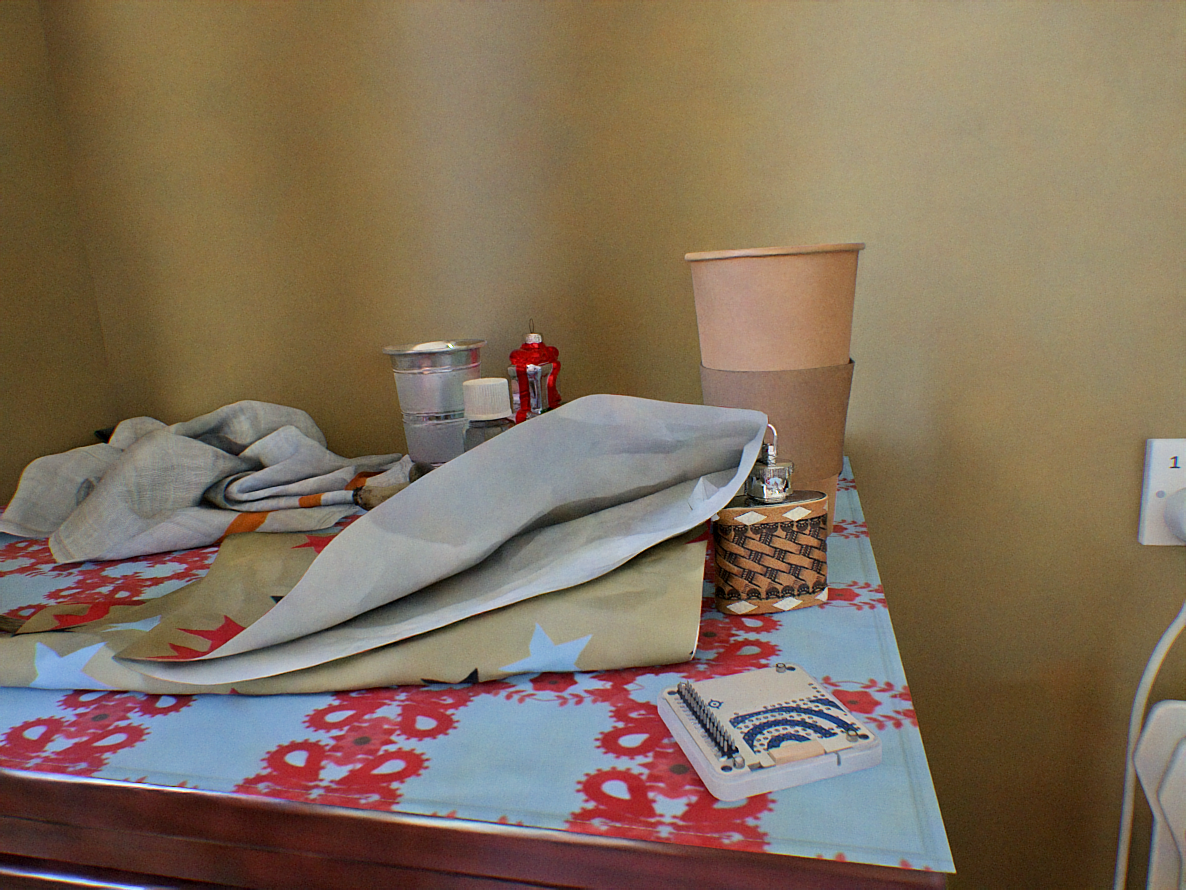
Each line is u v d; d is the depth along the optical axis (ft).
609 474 1.288
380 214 2.148
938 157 1.810
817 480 1.331
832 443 1.327
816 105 1.844
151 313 2.384
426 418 1.829
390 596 1.138
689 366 2.048
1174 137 1.699
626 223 2.004
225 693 0.969
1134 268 1.770
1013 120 1.760
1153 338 1.793
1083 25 1.691
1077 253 1.789
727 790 0.731
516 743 0.848
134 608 1.224
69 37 2.242
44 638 1.022
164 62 2.193
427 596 1.220
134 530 1.565
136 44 2.200
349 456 2.339
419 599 1.212
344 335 2.254
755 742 0.781
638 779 0.776
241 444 1.960
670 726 0.844
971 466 1.945
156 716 0.947
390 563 1.087
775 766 0.745
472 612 1.012
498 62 1.987
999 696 2.056
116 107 2.257
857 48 1.798
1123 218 1.754
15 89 2.172
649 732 0.852
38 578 1.443
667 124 1.928
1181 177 1.712
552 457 1.164
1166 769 1.681
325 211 2.183
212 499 1.787
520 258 2.087
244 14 2.110
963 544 1.991
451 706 0.928
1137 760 1.806
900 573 2.043
